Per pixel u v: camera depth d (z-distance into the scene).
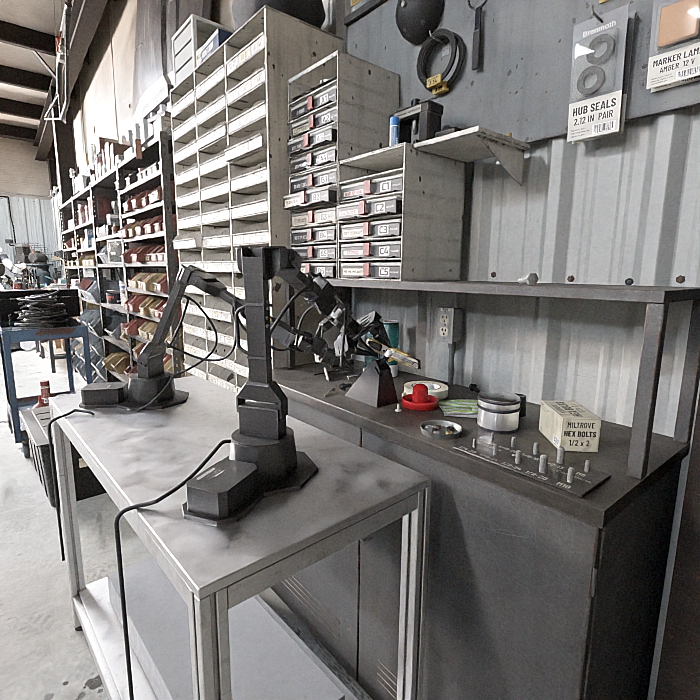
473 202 1.301
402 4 1.286
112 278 4.643
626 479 0.770
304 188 1.460
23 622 1.566
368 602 1.175
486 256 1.310
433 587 0.985
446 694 0.988
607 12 0.936
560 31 1.052
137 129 3.722
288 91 1.488
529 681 0.820
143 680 1.185
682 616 0.865
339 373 1.542
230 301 1.285
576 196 1.106
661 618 1.056
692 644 0.856
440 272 1.277
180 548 0.655
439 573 0.967
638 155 0.996
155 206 2.418
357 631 1.229
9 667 1.389
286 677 1.085
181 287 1.304
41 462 2.301
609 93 0.958
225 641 0.609
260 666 1.115
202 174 1.937
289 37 1.488
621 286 0.906
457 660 0.952
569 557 0.736
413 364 1.169
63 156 6.086
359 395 1.219
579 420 0.876
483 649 0.895
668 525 0.966
